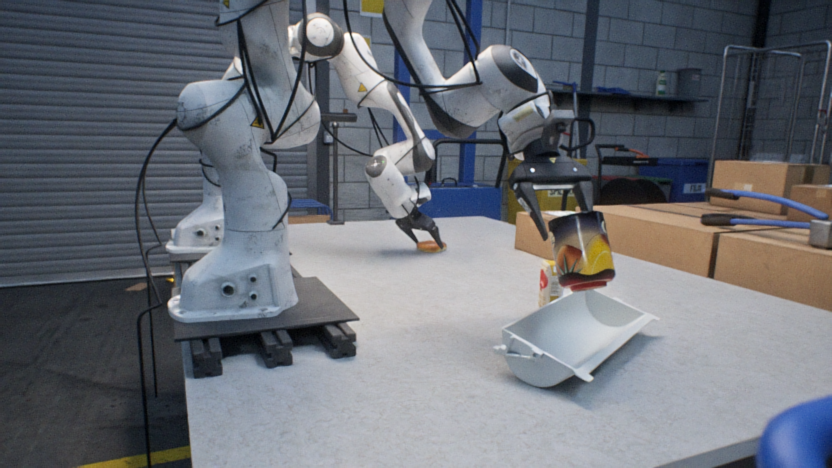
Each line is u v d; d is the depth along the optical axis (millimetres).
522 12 4927
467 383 799
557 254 806
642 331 1035
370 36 4413
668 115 5870
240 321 900
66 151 3685
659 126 5843
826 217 1342
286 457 606
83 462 1783
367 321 1054
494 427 680
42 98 3576
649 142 5829
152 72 3800
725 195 1591
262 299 941
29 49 3498
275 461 598
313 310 965
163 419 2061
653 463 611
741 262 1479
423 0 874
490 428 677
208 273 912
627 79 5550
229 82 879
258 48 870
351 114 2110
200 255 1367
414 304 1167
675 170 5277
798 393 792
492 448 634
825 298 1294
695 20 5765
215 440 636
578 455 624
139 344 929
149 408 2140
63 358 2582
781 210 1956
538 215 841
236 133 868
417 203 1540
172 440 1924
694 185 5335
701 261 1590
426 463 602
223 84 865
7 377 2371
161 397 2230
